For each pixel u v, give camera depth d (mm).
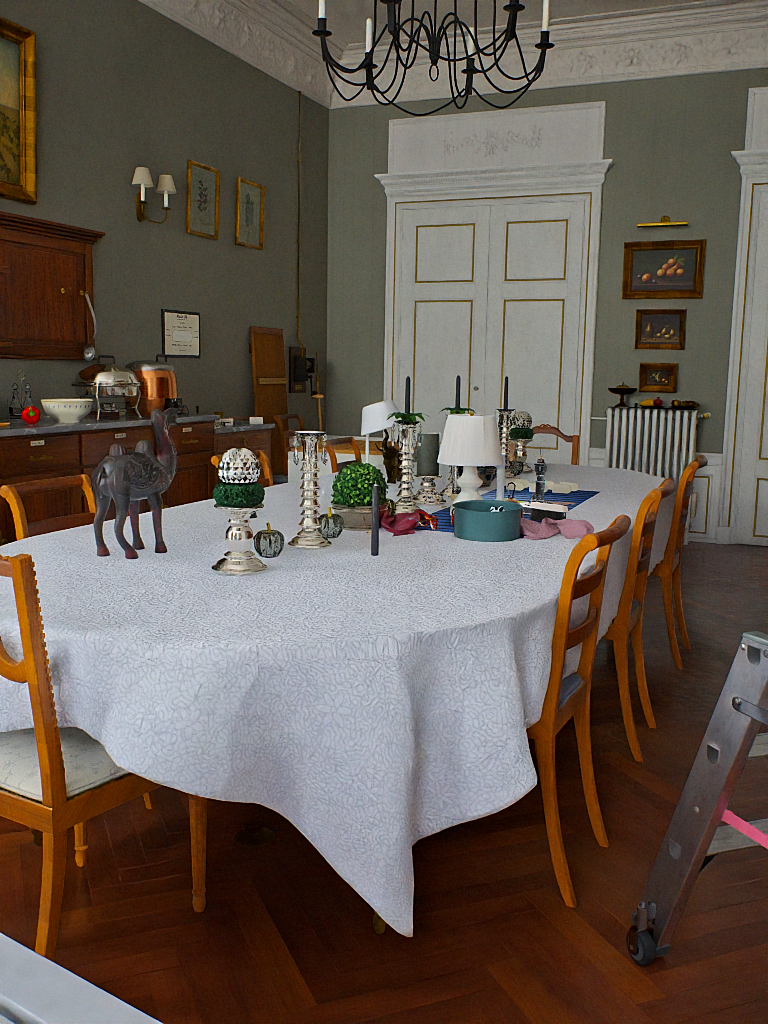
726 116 6841
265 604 2081
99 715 1824
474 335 7754
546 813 2280
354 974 2018
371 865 1876
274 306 7397
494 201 7542
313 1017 1882
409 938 2148
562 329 7476
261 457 4152
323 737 1860
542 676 2177
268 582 2294
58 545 2703
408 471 3394
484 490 4116
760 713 1744
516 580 2348
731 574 6108
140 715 1762
